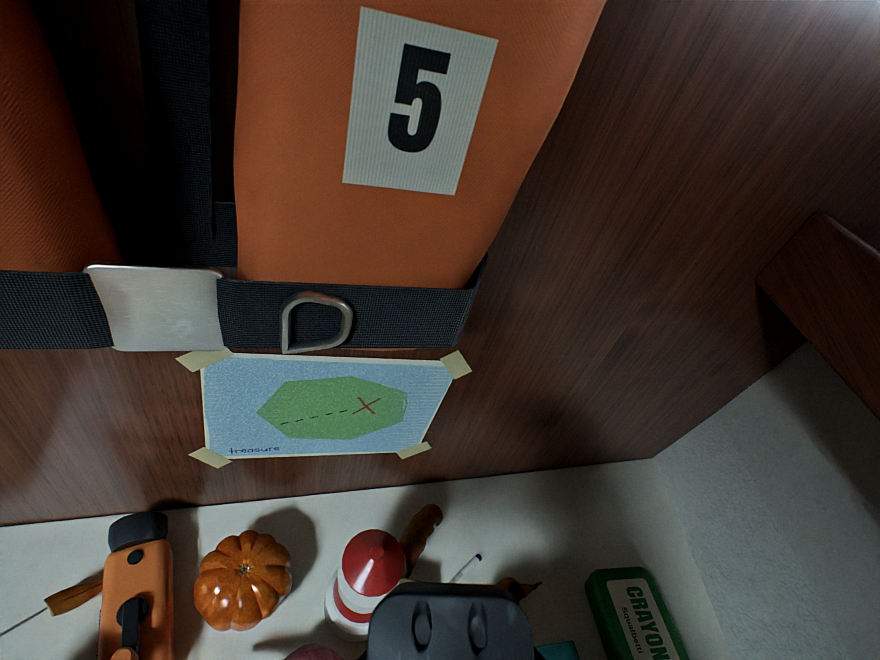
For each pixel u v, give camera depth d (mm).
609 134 268
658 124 271
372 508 507
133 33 185
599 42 229
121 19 181
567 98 247
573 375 450
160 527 410
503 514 539
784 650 440
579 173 283
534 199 289
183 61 177
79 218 175
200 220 224
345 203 170
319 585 437
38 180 153
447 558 485
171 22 168
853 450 441
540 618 462
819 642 418
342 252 186
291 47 135
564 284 353
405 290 206
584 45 160
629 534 558
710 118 276
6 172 144
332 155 157
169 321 190
